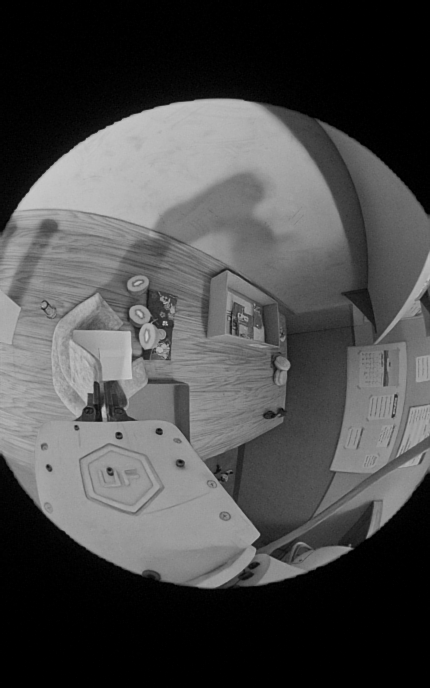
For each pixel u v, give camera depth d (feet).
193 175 0.542
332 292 1.864
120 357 0.629
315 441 3.591
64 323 0.686
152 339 1.072
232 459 5.508
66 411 0.680
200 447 1.479
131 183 0.496
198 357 1.593
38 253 0.447
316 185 0.465
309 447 3.672
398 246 0.254
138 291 1.089
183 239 1.202
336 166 0.230
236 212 0.884
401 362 1.975
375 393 2.516
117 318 1.065
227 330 1.887
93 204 0.533
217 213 0.903
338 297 1.964
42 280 0.552
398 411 1.746
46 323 0.625
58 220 0.447
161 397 1.272
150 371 1.243
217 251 1.391
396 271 0.395
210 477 0.195
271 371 2.537
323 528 1.532
